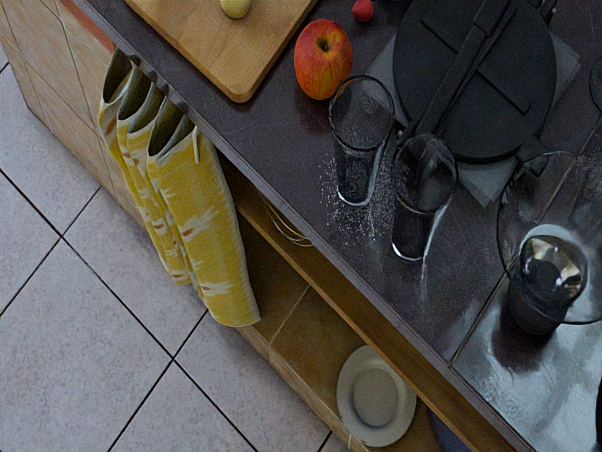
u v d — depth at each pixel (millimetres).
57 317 1980
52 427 1911
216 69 1147
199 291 1729
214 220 1462
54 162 2086
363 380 1834
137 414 1919
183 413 1920
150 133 1288
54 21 1587
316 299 1888
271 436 1907
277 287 1895
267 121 1147
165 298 1993
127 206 2009
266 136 1141
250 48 1156
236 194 1514
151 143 1289
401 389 1821
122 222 2044
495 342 1065
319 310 1881
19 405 1924
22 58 1893
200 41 1159
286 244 1489
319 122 1147
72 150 2063
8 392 1932
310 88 1115
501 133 1103
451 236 1103
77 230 2038
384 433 1791
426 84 1122
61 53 1672
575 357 1061
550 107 1115
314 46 1102
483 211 1113
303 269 1477
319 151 1135
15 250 2023
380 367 1839
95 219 2046
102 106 1278
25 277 2005
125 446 1900
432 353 1074
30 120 2116
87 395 1931
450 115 1110
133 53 1192
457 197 1118
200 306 1988
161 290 1998
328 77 1102
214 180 1374
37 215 2048
